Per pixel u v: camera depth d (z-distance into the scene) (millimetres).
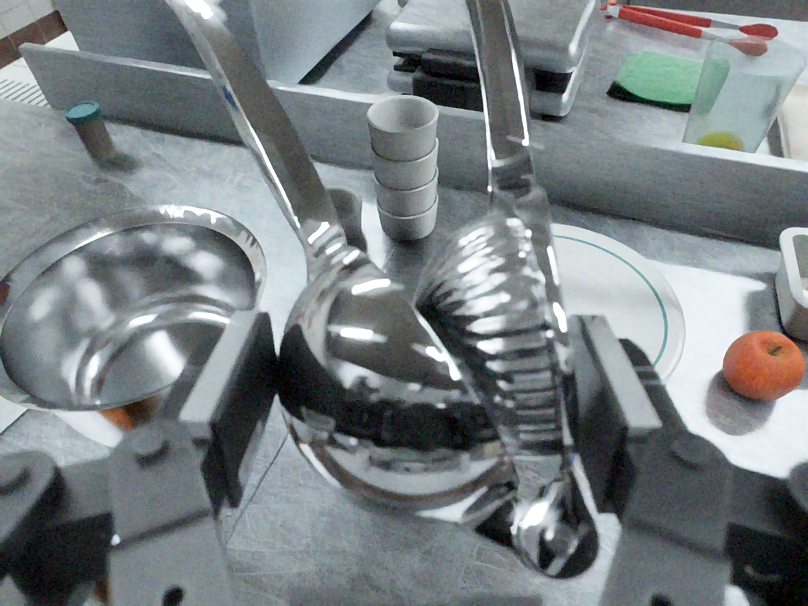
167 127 910
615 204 719
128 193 797
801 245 608
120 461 85
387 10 1195
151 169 834
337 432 109
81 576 88
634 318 599
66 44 1386
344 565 452
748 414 527
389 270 673
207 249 581
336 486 119
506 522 118
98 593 444
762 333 521
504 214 129
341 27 1054
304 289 128
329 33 1018
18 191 810
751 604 90
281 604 434
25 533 77
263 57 856
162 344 607
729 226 685
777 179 624
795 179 617
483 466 109
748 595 90
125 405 433
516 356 111
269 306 642
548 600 429
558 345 105
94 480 88
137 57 943
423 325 105
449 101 866
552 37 802
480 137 719
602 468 101
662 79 929
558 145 689
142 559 65
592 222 717
